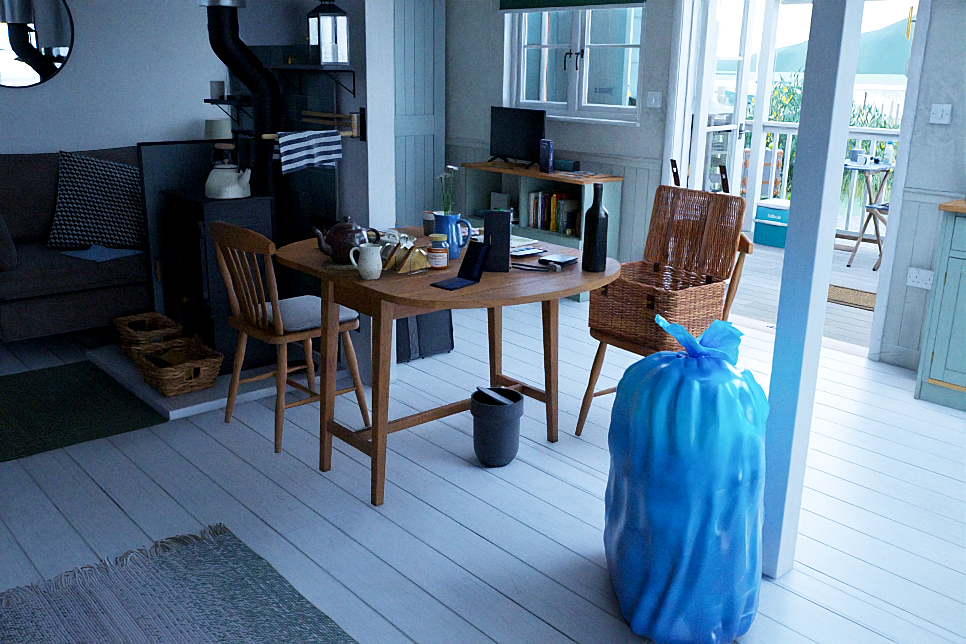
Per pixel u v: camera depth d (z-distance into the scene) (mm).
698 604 2154
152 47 5209
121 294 4368
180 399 3680
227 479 3075
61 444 3313
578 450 3351
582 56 5679
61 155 4560
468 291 2621
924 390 3902
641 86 5224
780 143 10530
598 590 2459
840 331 4926
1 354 4325
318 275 2855
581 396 3897
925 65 4043
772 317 5182
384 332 2771
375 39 3570
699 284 3271
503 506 2918
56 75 4909
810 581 2519
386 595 2421
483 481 3090
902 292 4288
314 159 3545
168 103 5340
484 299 2537
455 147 6636
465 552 2640
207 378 3780
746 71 5542
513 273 2852
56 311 4187
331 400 3083
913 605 2413
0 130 4790
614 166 5510
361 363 4004
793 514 2500
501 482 3084
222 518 2813
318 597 2407
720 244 3201
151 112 5287
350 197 3842
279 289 4408
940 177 4075
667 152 5172
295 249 3164
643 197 5379
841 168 2251
